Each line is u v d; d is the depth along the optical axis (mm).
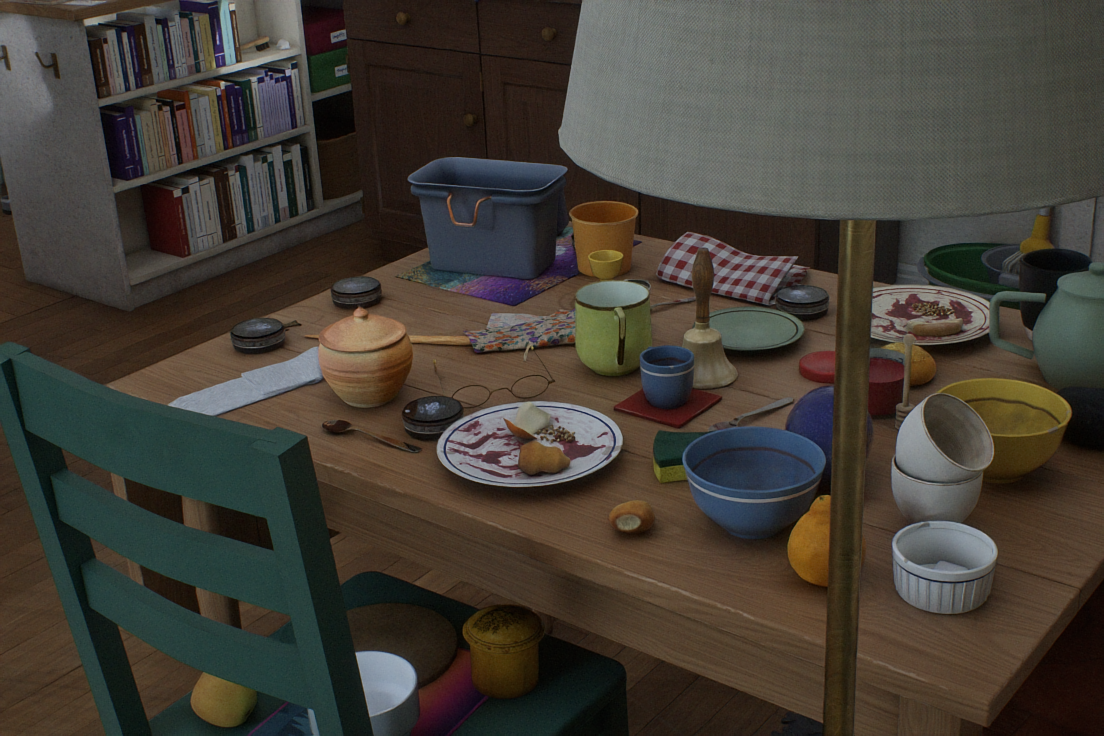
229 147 4329
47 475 1458
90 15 3824
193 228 4288
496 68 3857
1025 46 702
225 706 1630
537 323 1913
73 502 1443
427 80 4032
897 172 709
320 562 1252
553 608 1525
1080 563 1344
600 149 802
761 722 2345
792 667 1349
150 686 2511
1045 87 708
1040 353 1669
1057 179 720
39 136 4123
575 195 3843
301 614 1274
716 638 1396
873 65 701
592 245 2060
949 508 1363
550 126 3814
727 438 1466
